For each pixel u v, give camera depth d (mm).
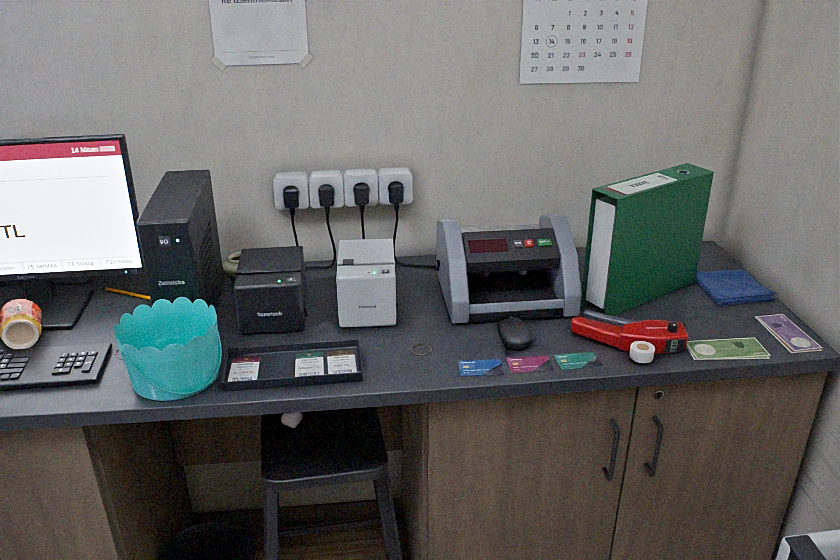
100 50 1643
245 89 1722
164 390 1365
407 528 2173
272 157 1802
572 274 1645
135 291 1782
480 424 1510
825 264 1604
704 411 1568
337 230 1907
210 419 2055
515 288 1732
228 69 1697
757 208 1866
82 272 1656
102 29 1624
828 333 1606
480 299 1684
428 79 1763
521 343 1532
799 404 1595
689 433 1591
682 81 1839
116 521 1537
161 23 1634
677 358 1521
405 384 1442
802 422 1620
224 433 2081
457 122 1818
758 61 1817
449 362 1510
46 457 1421
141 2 1610
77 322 1649
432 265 1894
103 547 1539
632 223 1591
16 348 1523
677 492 1666
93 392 1413
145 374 1361
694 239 1751
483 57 1755
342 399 1412
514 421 1517
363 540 2262
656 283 1728
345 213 1889
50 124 1701
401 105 1783
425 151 1841
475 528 1638
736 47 1816
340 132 1795
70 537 1517
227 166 1798
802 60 1639
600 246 1631
